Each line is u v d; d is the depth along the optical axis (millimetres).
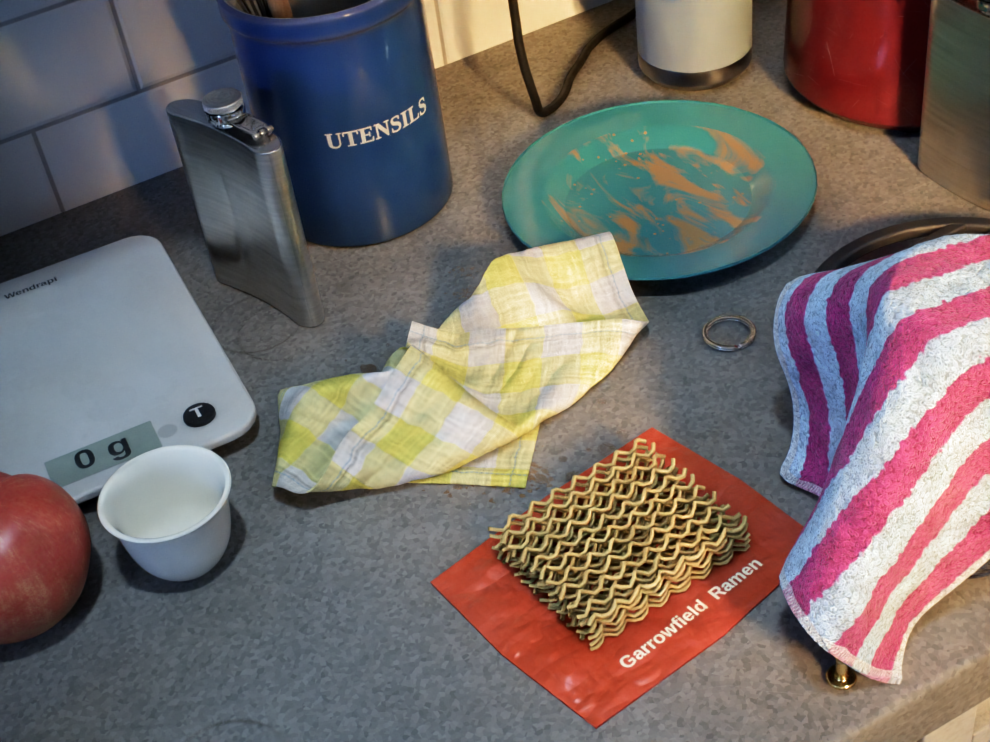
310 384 802
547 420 800
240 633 713
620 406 801
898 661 649
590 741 643
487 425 773
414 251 931
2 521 685
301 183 916
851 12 917
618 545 709
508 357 829
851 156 951
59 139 986
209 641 712
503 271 843
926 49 911
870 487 605
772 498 737
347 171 902
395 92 883
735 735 636
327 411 792
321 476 773
